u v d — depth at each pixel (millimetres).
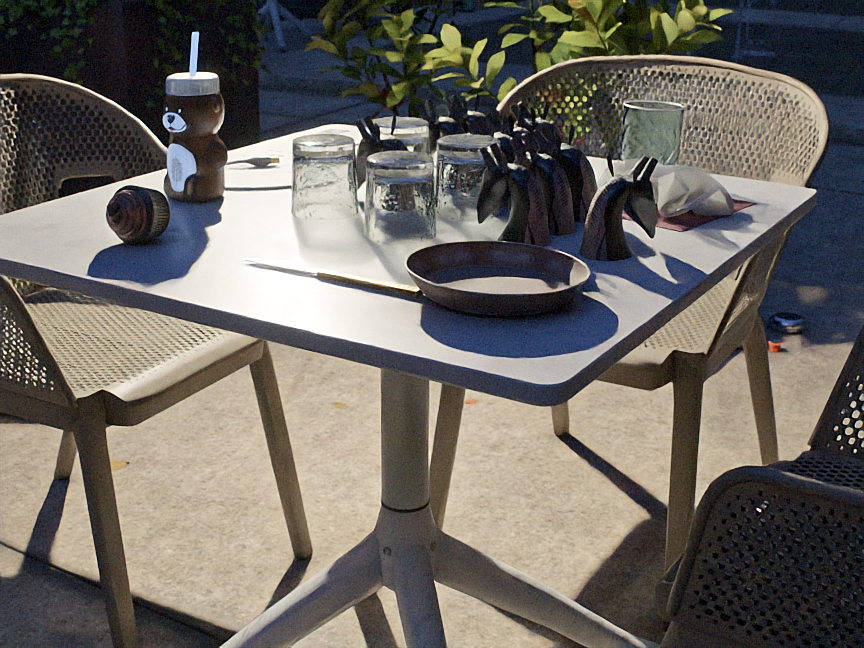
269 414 2041
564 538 2216
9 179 2064
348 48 8000
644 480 2434
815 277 3700
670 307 1169
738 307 1880
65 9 4068
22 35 4182
